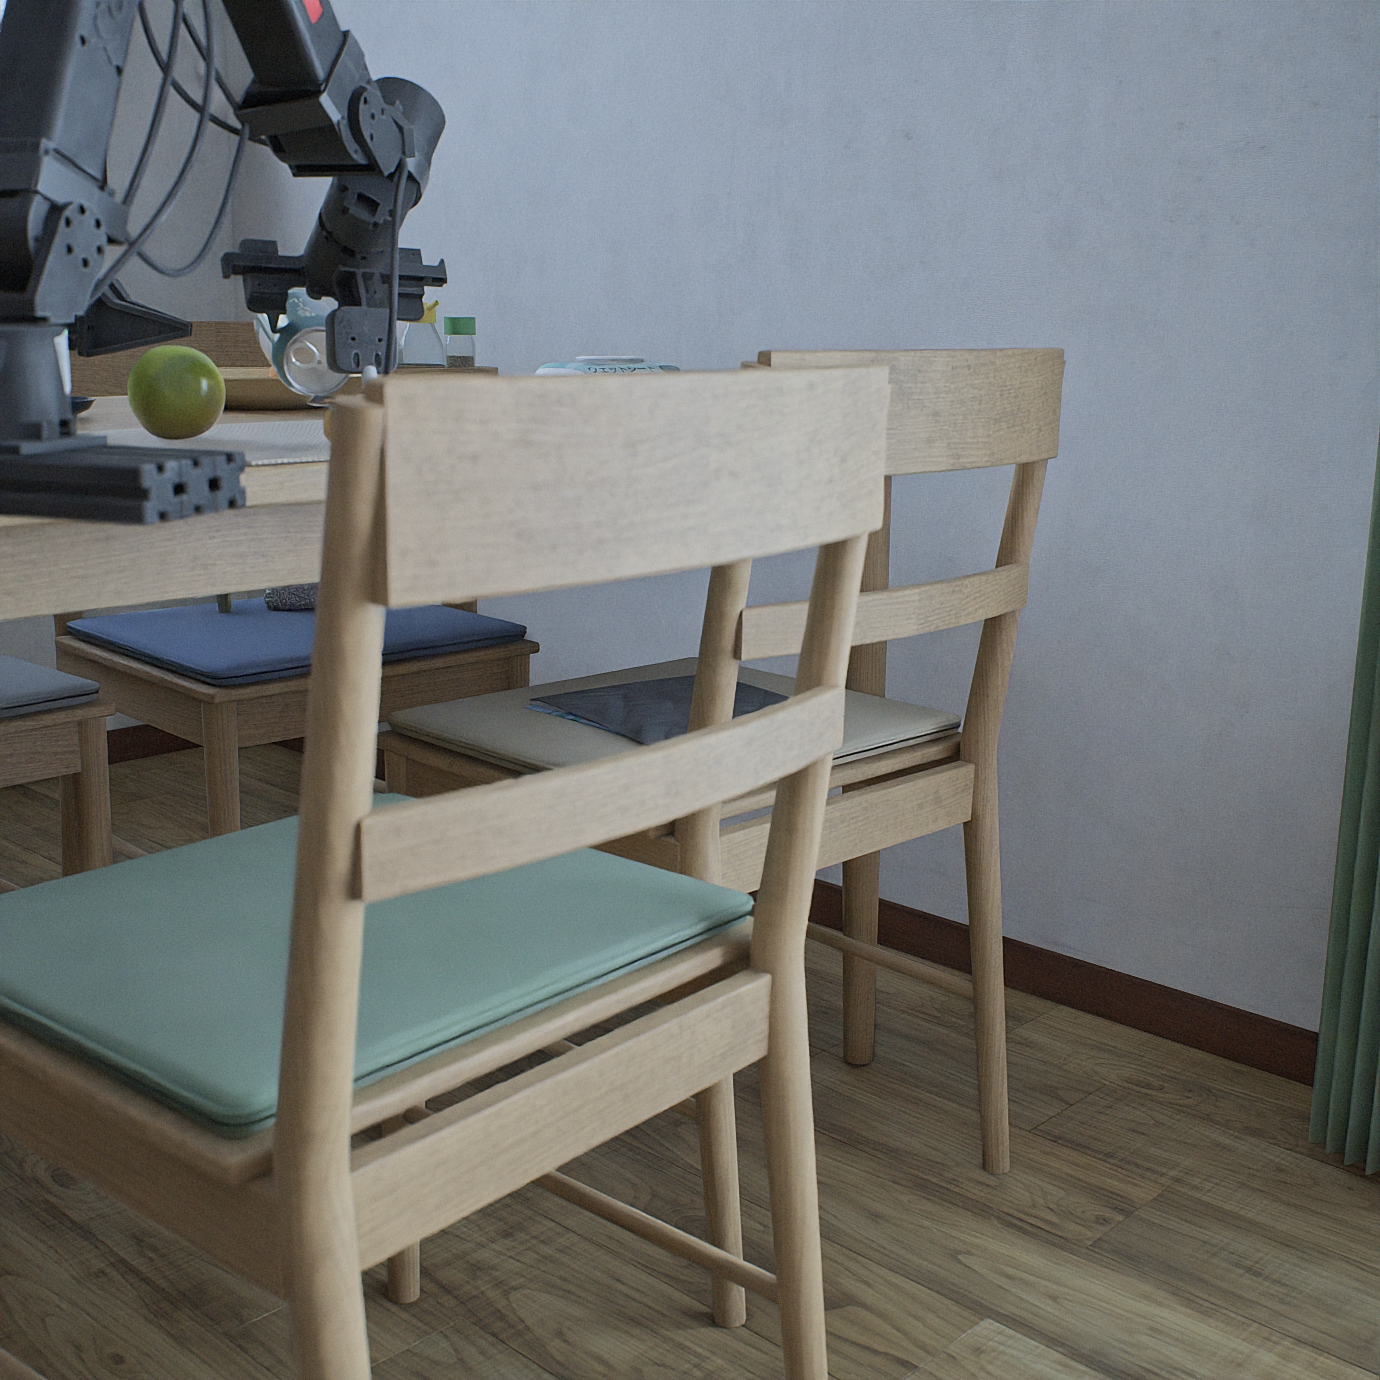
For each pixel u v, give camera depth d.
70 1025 0.902
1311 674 1.772
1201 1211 1.576
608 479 0.773
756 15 2.143
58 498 0.847
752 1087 1.810
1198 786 1.881
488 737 1.500
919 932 2.174
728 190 2.218
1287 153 1.708
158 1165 0.863
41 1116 0.934
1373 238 1.662
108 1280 1.436
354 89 1.136
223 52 2.954
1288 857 1.820
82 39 0.893
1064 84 1.865
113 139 2.837
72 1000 0.925
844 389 0.917
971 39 1.937
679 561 0.818
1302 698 1.783
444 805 0.769
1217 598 1.832
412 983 0.950
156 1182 0.867
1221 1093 1.815
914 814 1.525
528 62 2.439
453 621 2.022
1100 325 1.879
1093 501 1.917
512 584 0.745
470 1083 1.809
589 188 2.392
